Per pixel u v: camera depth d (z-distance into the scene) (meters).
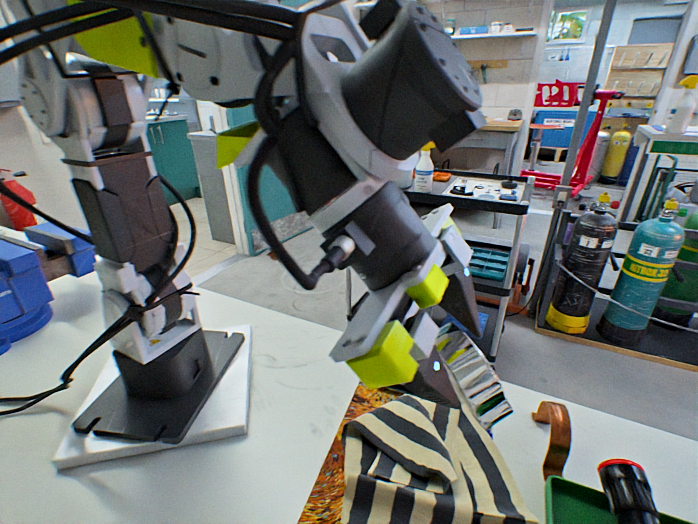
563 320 1.945
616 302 1.766
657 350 1.822
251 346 0.547
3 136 1.479
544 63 6.049
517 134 3.468
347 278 1.801
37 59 0.259
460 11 3.379
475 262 1.697
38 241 0.635
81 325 0.599
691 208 2.863
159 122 3.761
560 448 0.354
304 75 0.158
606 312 1.900
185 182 4.182
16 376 0.497
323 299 2.357
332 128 0.173
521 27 3.224
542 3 3.094
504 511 0.329
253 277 2.632
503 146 3.095
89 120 0.288
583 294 1.848
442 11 3.368
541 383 1.688
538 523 0.308
